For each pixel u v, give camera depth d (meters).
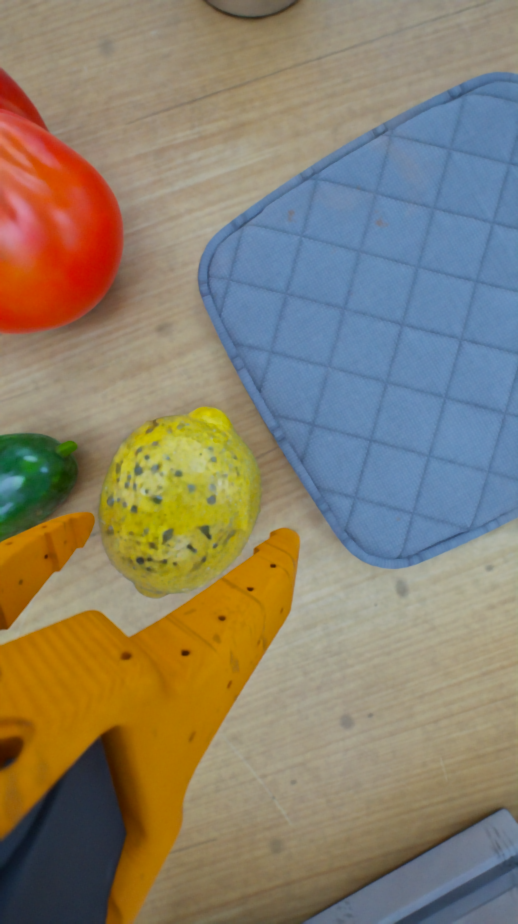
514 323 0.152
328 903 0.166
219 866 0.168
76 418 0.170
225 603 0.068
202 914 0.168
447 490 0.153
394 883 0.159
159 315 0.168
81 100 0.169
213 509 0.111
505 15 0.163
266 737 0.167
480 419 0.152
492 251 0.153
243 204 0.167
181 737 0.051
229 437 0.125
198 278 0.159
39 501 0.137
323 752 0.166
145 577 0.112
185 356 0.168
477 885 0.148
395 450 0.154
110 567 0.169
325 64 0.166
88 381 0.169
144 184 0.168
